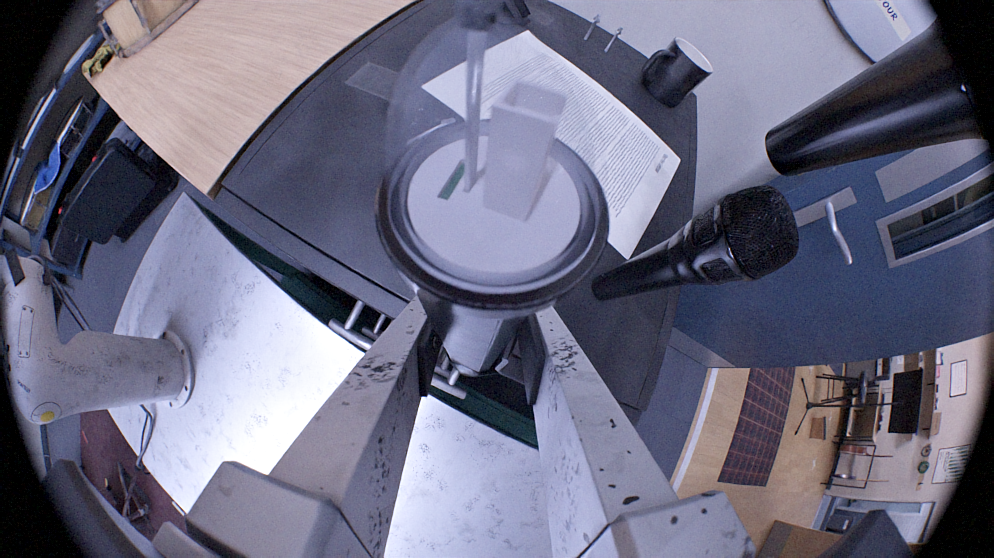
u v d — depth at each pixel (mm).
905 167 129
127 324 231
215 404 269
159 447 205
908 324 262
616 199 306
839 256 357
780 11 204
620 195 309
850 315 436
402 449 51
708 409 1313
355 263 226
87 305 533
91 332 102
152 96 185
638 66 403
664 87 358
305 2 283
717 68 377
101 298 601
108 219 514
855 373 1882
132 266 731
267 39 252
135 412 200
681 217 329
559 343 67
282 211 218
